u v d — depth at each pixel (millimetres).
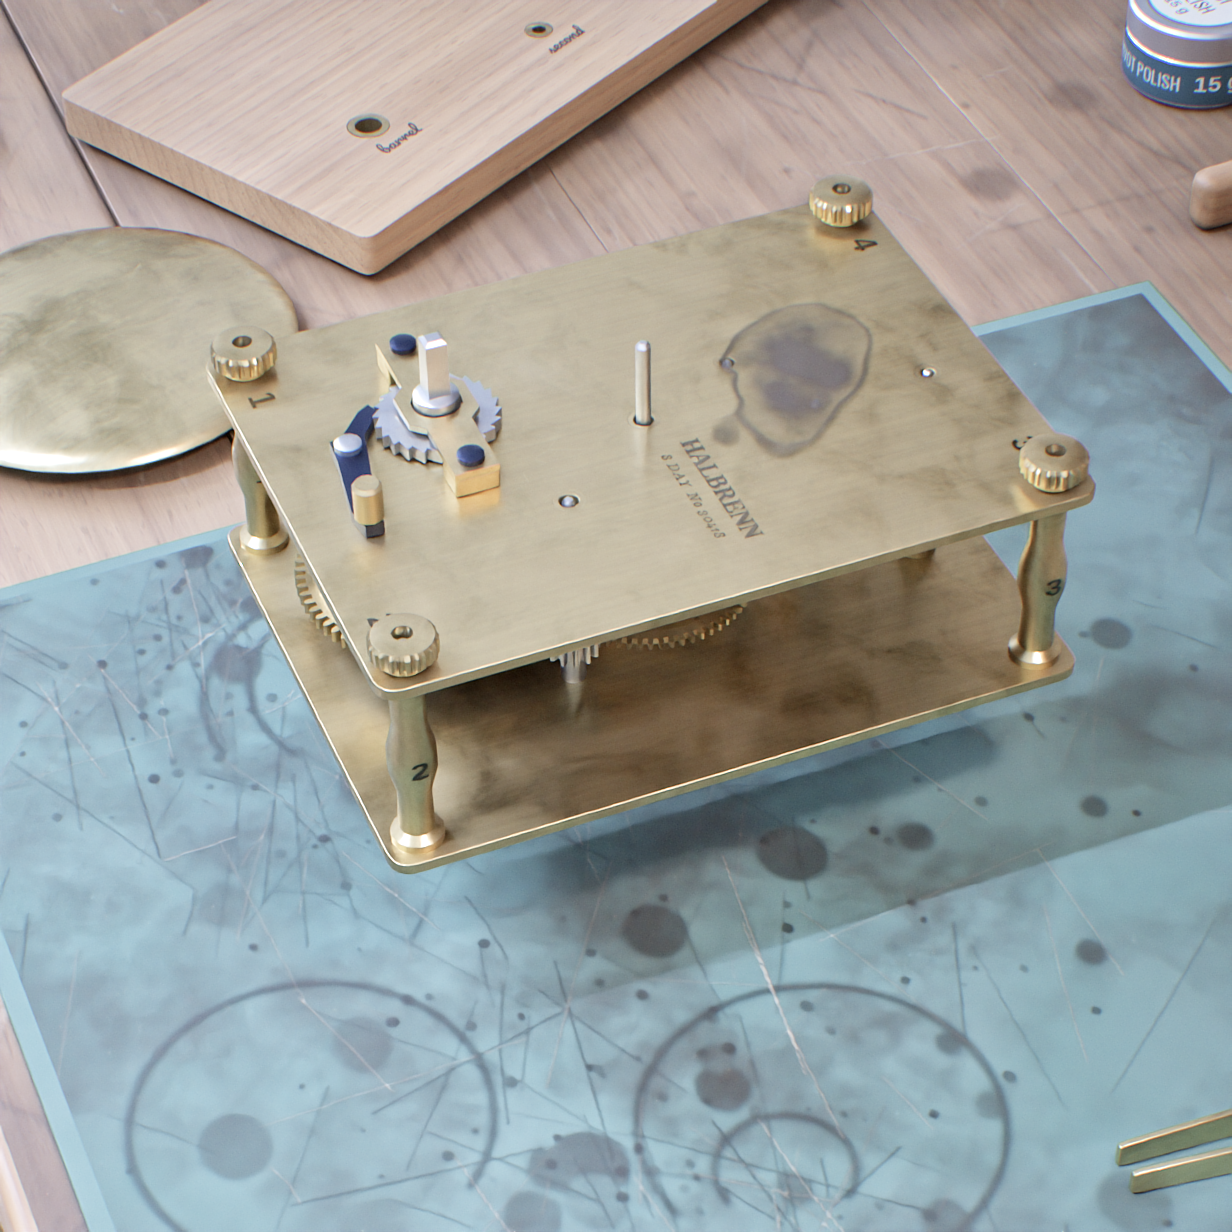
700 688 701
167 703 784
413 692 634
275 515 733
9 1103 702
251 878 743
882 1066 697
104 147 946
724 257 726
